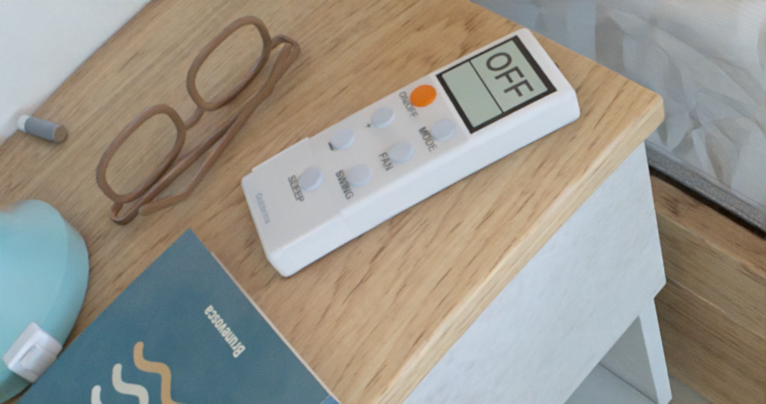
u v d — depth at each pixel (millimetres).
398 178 356
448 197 374
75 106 423
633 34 467
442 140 362
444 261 361
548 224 373
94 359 329
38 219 354
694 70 461
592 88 394
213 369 323
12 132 424
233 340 328
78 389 324
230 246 373
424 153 360
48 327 342
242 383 320
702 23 421
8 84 405
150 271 344
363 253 366
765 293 564
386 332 349
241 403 316
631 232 455
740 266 555
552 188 373
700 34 428
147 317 335
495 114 365
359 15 428
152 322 334
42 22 402
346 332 351
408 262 362
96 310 365
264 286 362
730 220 563
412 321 351
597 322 484
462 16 421
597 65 400
